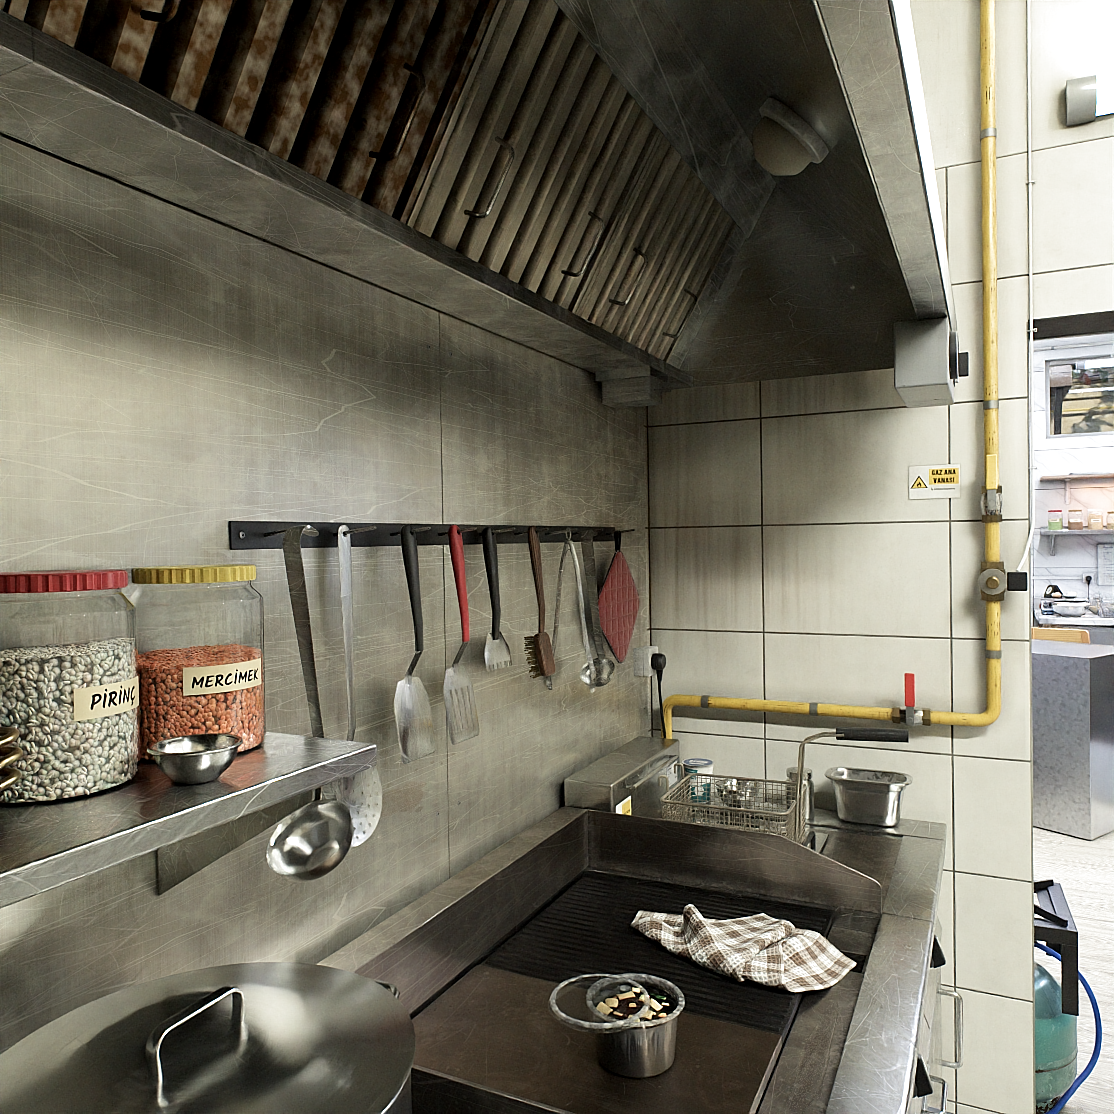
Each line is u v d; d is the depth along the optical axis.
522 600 1.560
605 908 1.466
